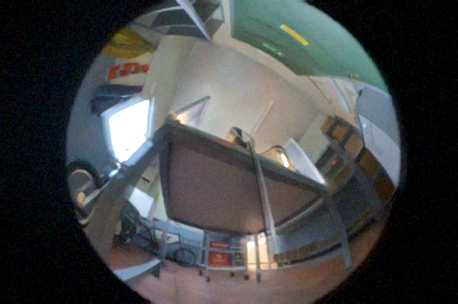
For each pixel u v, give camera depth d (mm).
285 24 270
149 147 236
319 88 1065
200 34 593
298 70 992
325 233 1029
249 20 383
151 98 1376
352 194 884
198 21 281
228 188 573
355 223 423
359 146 806
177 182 558
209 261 1479
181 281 408
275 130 2605
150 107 1491
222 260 1602
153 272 335
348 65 208
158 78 1168
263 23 370
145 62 654
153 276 253
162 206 2383
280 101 2164
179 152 437
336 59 274
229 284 563
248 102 2224
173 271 646
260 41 749
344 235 262
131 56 351
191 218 891
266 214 804
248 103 2237
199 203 685
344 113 974
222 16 396
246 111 2349
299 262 1051
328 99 1119
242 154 425
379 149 221
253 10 218
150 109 1516
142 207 1244
